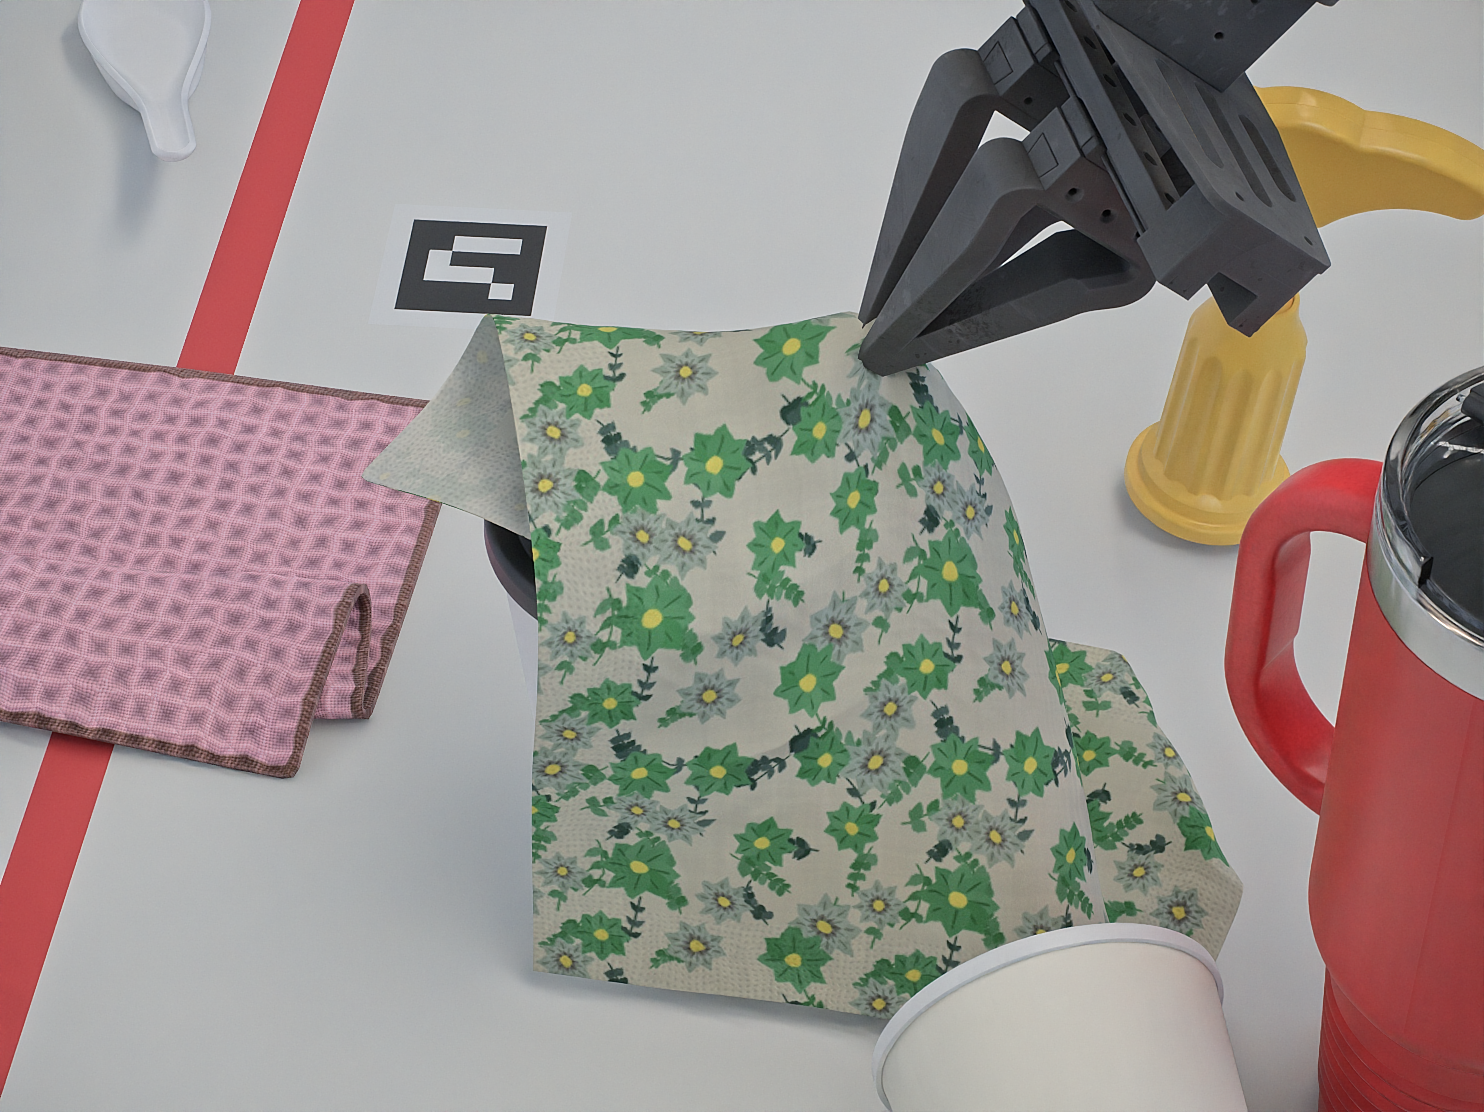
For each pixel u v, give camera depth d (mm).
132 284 1163
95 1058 951
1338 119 975
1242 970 968
